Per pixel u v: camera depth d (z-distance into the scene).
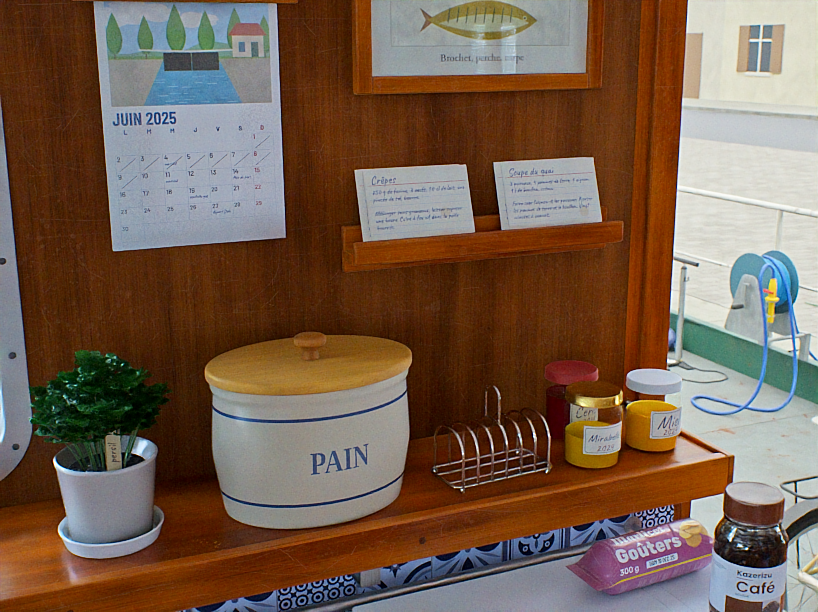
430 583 1.238
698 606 1.175
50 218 1.178
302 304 1.324
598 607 1.174
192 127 1.214
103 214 1.200
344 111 1.289
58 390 1.097
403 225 1.328
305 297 1.324
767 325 5.382
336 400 1.133
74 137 1.169
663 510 1.417
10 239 1.162
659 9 1.427
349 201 1.319
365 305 1.360
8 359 1.190
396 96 1.312
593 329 1.516
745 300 5.218
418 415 1.430
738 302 5.302
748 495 1.108
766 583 1.098
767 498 1.100
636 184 1.489
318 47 1.258
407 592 1.225
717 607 1.131
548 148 1.418
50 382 1.108
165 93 1.194
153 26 1.172
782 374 5.454
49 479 1.244
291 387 1.112
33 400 1.215
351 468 1.159
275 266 1.298
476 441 1.257
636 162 1.481
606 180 1.467
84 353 1.115
